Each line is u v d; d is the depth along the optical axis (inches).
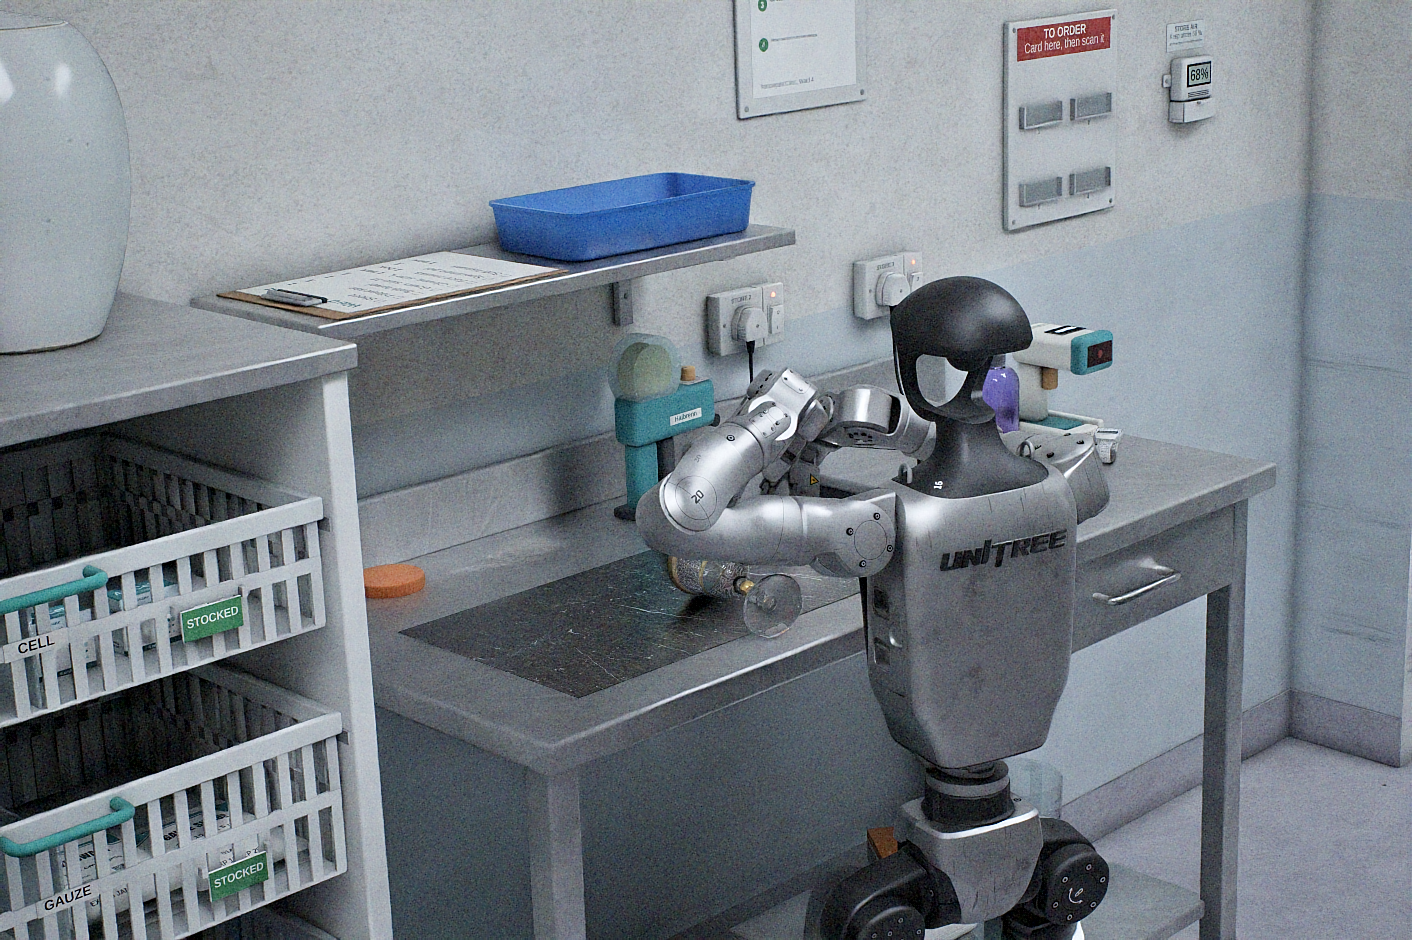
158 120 94.34
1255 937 141.01
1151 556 113.15
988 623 84.96
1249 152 154.25
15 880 76.55
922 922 88.30
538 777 86.38
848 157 125.30
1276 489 164.62
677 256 103.47
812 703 131.25
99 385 76.52
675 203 104.70
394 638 96.37
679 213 105.05
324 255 101.43
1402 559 161.56
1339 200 158.91
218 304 95.24
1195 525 115.58
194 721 93.10
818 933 89.78
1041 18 134.90
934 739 85.85
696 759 124.94
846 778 134.71
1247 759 167.97
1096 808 154.53
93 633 76.99
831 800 134.05
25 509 91.52
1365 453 161.84
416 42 103.03
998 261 136.56
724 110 117.79
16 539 91.47
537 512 112.35
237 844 82.85
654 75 113.84
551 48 108.76
